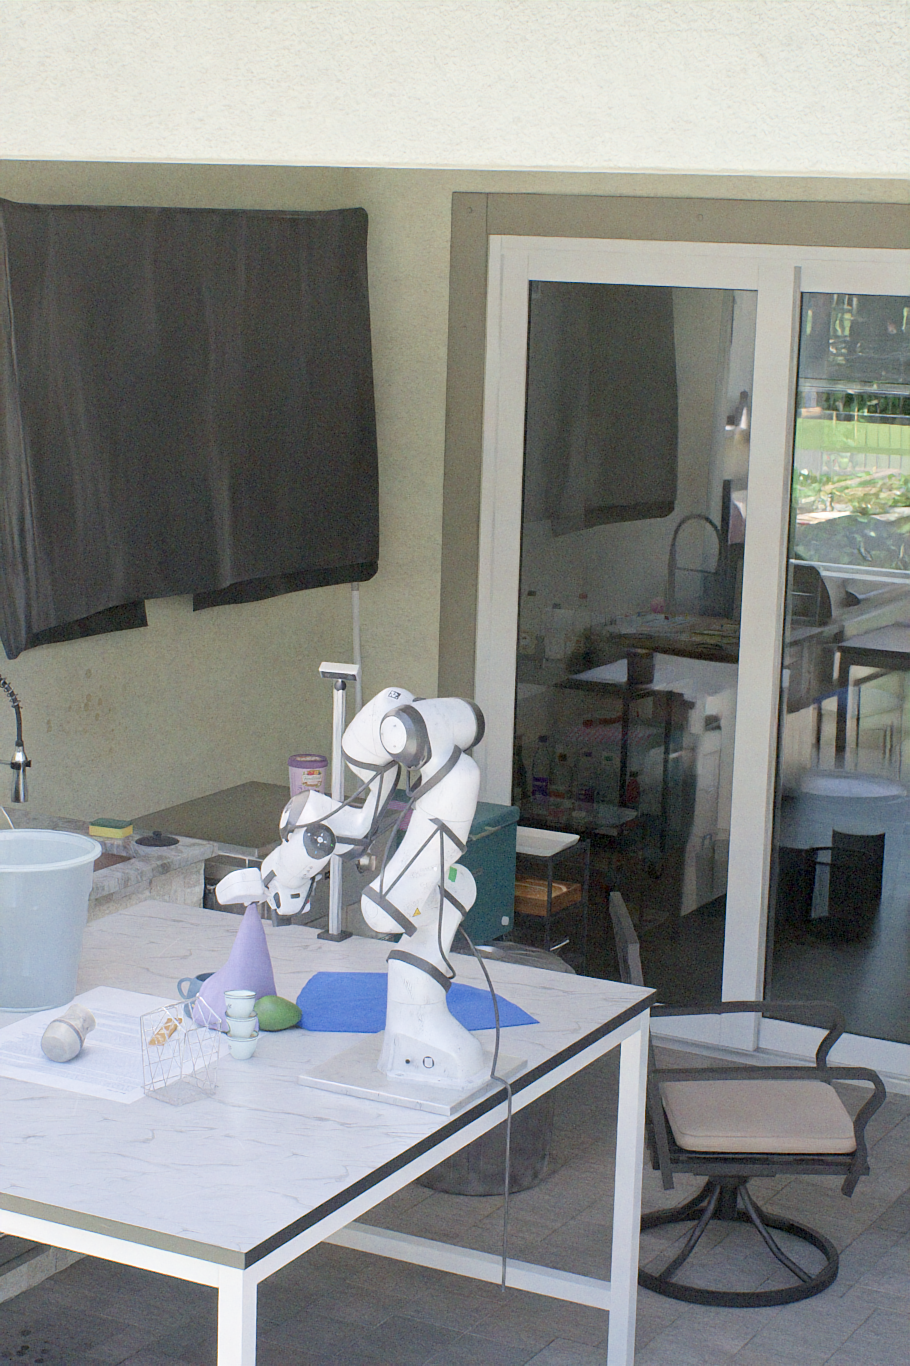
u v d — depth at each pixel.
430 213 7.906
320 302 7.602
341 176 8.024
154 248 6.844
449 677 8.096
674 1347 5.813
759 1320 5.969
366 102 3.968
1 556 6.425
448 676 8.097
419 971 4.777
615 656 9.472
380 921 4.709
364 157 3.985
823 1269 6.274
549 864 7.691
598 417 13.794
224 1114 4.636
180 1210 4.189
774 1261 6.308
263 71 4.050
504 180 7.767
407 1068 4.799
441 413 7.992
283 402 7.464
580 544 13.927
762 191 7.373
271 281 7.354
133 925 5.825
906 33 3.542
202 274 7.041
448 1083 4.756
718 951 8.955
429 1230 6.435
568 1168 6.881
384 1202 6.607
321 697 8.282
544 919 7.727
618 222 7.584
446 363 7.957
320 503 7.692
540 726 12.777
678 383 13.539
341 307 7.694
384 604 8.196
